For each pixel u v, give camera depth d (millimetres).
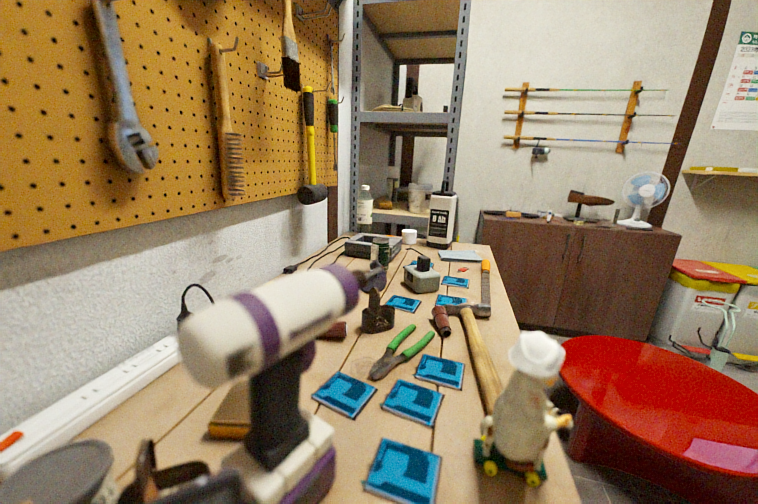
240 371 193
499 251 2097
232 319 196
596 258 1956
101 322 427
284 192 809
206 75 524
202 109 524
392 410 404
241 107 615
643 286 1933
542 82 2117
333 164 1042
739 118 1912
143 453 248
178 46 468
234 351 187
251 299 213
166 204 478
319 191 883
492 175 2363
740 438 1038
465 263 1015
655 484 1183
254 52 633
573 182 2238
